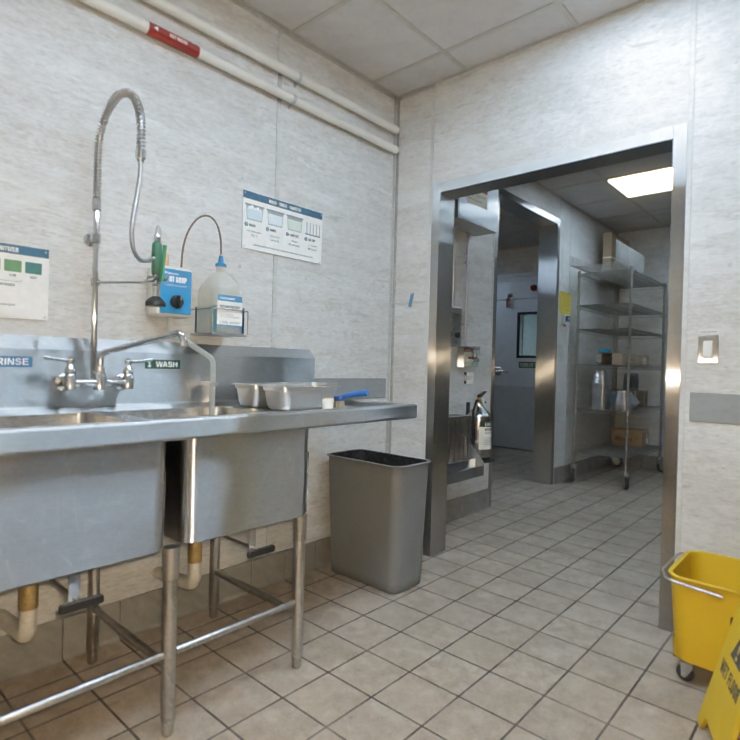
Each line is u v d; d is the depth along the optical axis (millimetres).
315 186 2841
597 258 5940
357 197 3080
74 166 1968
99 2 1972
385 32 2674
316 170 2843
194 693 1790
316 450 2893
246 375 2483
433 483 3133
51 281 1921
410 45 2777
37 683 1822
